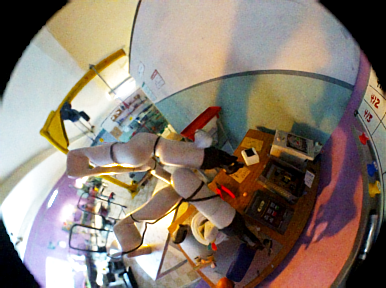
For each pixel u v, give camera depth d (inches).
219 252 9.57
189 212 16.65
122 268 26.79
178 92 33.96
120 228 6.98
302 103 7.82
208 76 18.92
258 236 8.60
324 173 5.85
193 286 15.31
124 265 30.66
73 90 18.13
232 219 6.83
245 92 16.32
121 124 114.91
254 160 15.57
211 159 8.84
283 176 10.10
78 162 6.11
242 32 5.04
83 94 47.31
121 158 6.43
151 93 51.40
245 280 4.51
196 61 16.20
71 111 21.73
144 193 72.90
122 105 98.33
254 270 5.18
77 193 107.31
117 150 6.14
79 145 136.81
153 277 10.24
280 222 7.56
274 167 12.16
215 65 14.74
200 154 8.46
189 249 11.64
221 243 10.49
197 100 31.28
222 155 10.08
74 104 42.94
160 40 12.69
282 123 14.62
